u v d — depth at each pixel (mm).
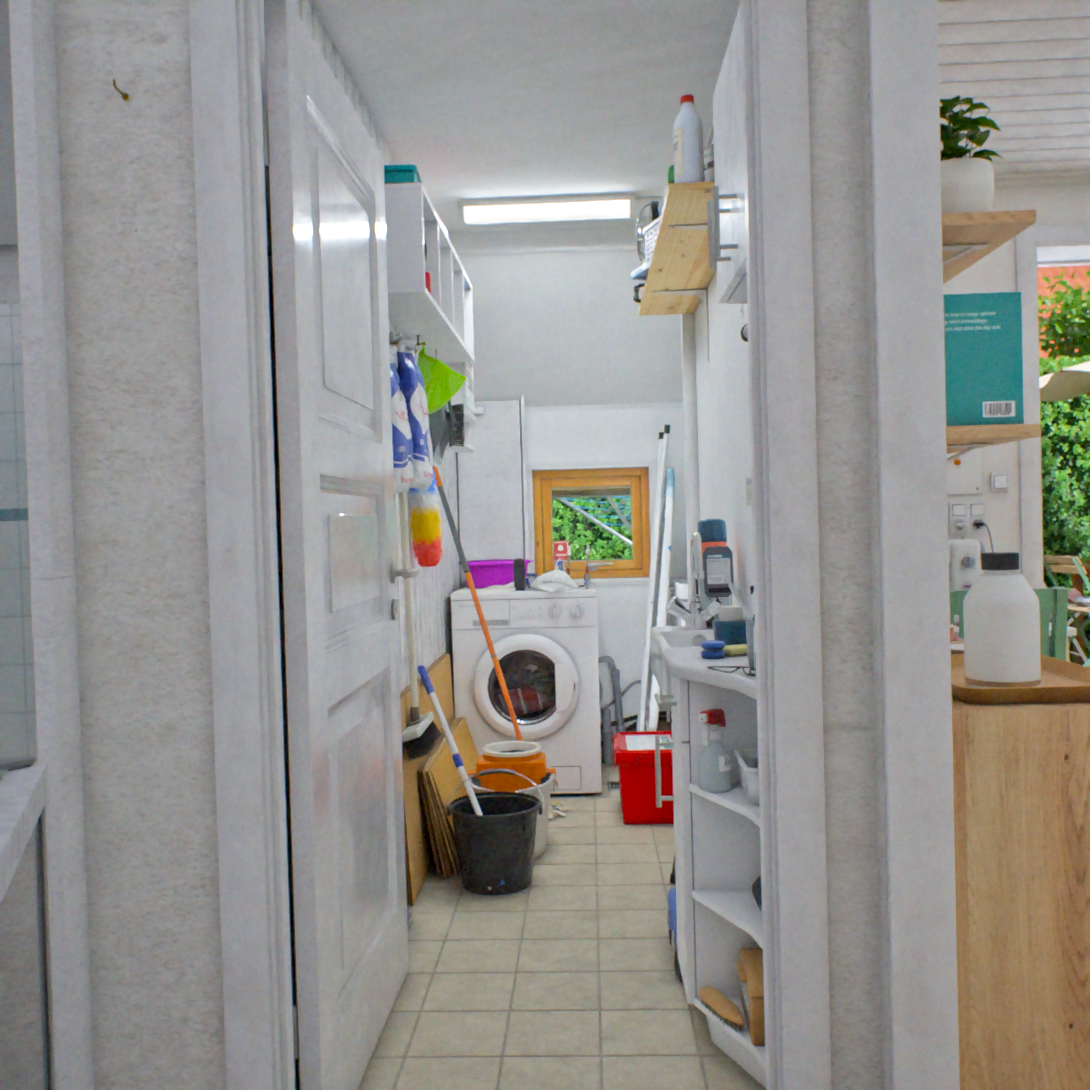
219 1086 1728
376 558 2411
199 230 1686
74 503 1718
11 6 1630
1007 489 3868
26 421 1643
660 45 2676
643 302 3760
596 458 4871
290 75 1806
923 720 1602
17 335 4335
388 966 2405
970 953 1711
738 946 2246
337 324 2104
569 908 3057
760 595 1696
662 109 3093
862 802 1673
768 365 1656
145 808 1724
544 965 2667
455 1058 2213
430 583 3964
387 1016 2380
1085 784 1697
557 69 2800
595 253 4285
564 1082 2106
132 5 1697
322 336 1994
